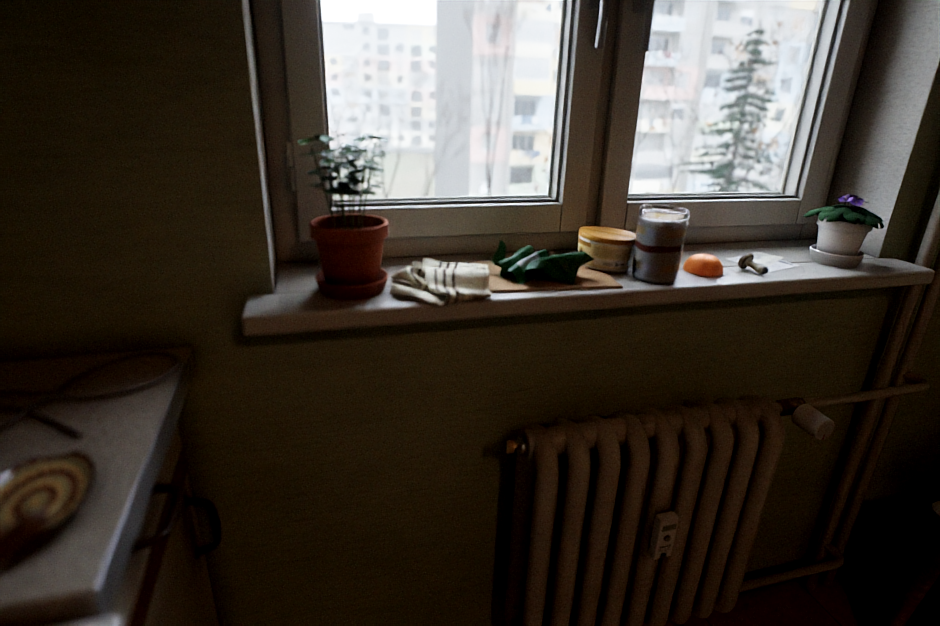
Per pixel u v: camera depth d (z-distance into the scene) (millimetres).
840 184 1292
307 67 918
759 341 1217
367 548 1148
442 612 1275
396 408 1041
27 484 560
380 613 1226
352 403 1013
